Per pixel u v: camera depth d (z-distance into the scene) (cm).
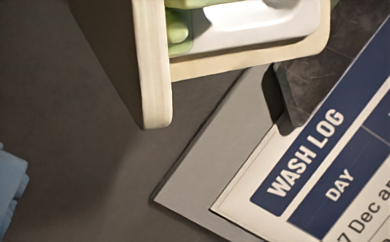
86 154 36.4
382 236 42.8
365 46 37.9
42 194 36.5
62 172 36.4
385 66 38.7
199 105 37.1
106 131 36.3
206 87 36.9
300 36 26.1
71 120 35.6
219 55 25.9
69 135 35.8
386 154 40.7
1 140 35.0
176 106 36.8
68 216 37.4
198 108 37.2
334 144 39.5
